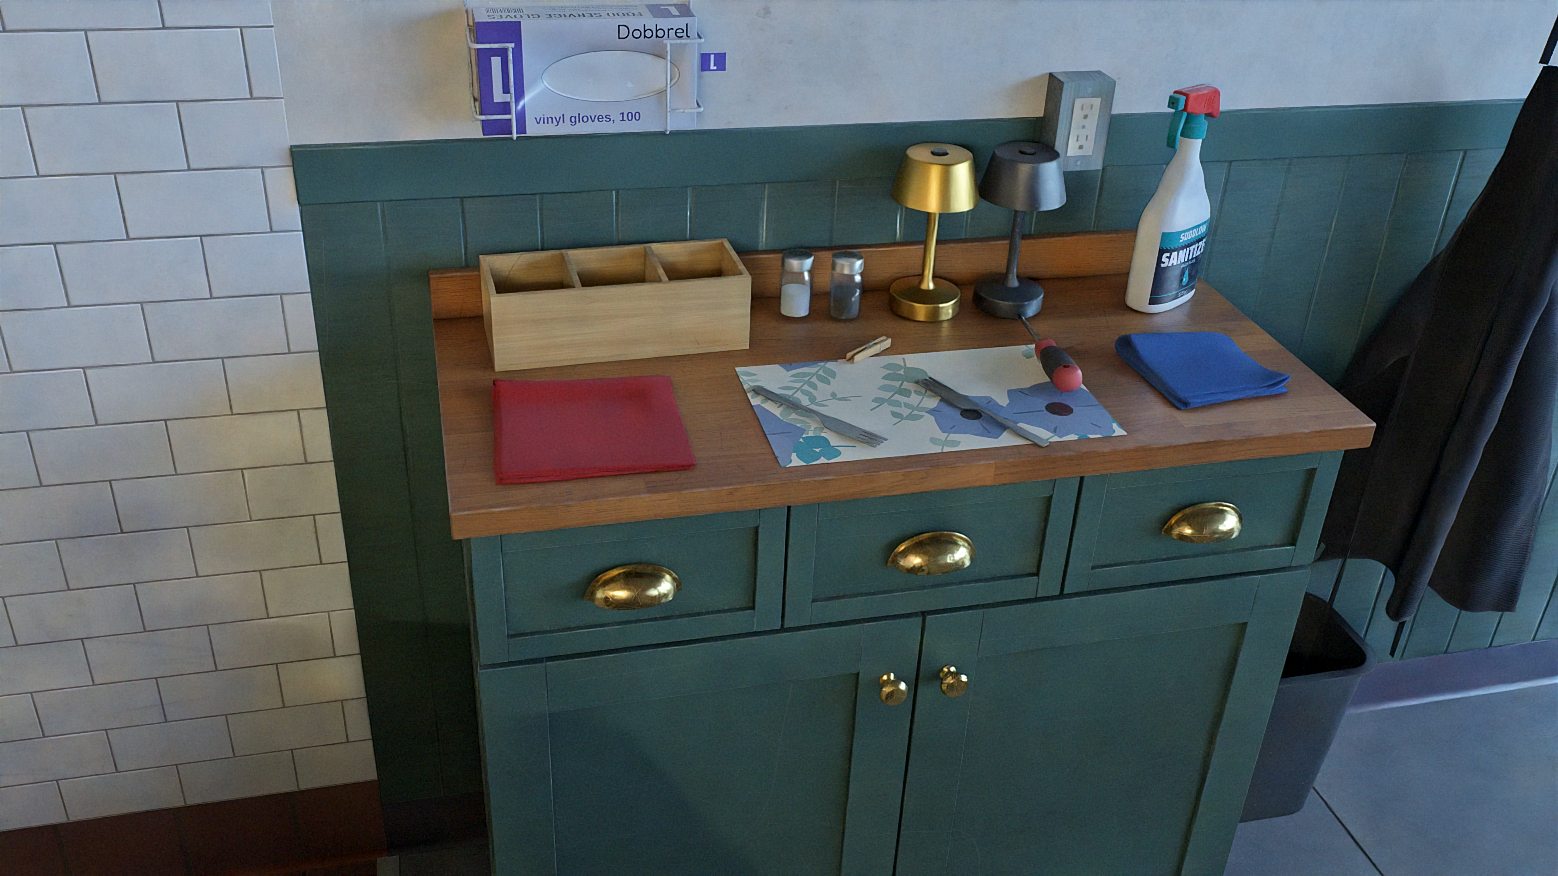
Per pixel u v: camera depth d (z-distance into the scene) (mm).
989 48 1737
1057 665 1706
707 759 1645
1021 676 1701
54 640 1838
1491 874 2219
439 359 1634
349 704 2004
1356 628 2438
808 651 1588
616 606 1460
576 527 1429
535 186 1677
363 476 1826
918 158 1688
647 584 1463
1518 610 2518
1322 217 1985
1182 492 1614
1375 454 2219
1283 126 1884
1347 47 1858
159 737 1954
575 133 1666
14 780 1932
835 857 1784
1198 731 1830
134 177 1569
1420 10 1856
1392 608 2183
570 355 1629
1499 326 1956
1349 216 1995
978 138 1785
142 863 2057
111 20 1484
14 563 1769
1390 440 2202
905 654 1626
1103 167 1851
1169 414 1593
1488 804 2353
